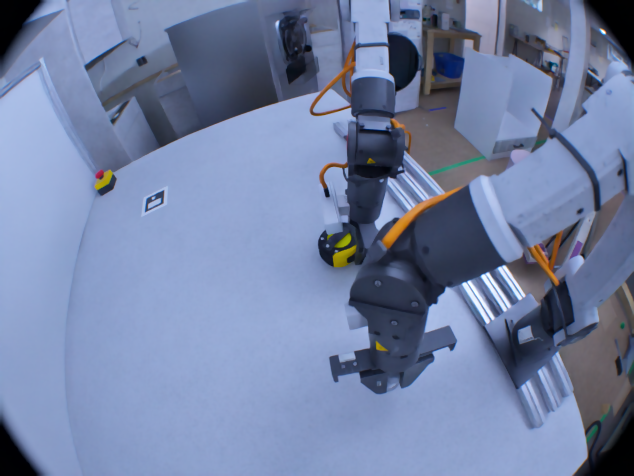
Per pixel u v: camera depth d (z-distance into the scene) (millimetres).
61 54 675
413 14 1595
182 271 544
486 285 417
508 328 354
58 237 553
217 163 765
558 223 109
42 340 368
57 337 431
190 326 465
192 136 912
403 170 333
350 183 369
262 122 880
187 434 341
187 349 438
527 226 117
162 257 576
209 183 712
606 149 70
